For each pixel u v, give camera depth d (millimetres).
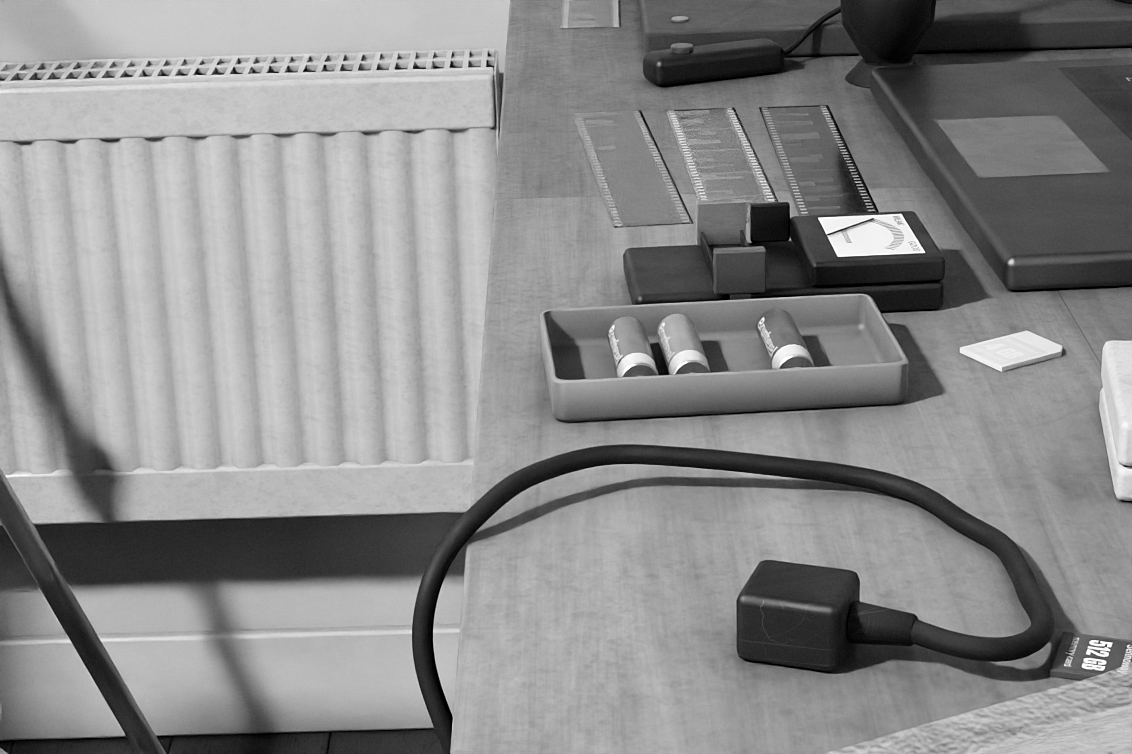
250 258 1885
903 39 1236
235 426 1932
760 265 912
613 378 829
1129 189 1019
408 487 1952
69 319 1897
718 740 629
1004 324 914
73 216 1871
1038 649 654
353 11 1909
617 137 1170
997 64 1223
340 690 2119
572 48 1343
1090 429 816
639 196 1079
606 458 771
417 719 2130
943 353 887
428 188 1860
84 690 2117
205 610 2104
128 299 1897
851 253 928
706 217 969
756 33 1303
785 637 661
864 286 924
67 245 1875
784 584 666
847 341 896
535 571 726
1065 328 908
